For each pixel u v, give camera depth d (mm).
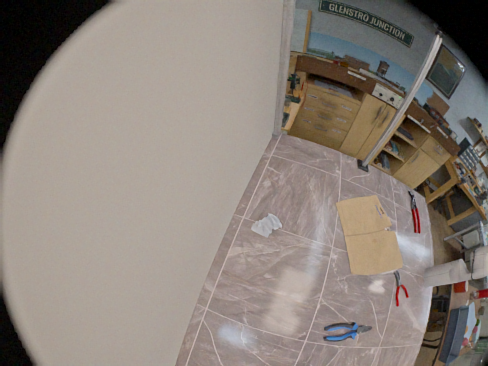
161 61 71
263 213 495
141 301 161
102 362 68
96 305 84
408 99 226
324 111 1198
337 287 403
